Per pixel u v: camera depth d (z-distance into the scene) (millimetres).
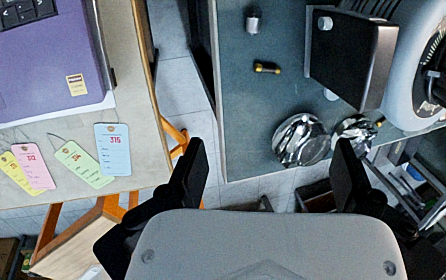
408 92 184
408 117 207
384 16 176
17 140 253
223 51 243
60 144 277
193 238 74
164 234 77
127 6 205
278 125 327
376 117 374
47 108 188
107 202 419
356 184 99
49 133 263
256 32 223
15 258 1218
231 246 70
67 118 259
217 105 301
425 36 148
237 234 74
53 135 266
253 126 317
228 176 365
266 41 247
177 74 1016
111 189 349
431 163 1406
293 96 302
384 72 173
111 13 204
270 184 1668
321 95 313
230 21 224
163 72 993
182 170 119
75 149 287
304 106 317
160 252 71
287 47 257
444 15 138
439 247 3101
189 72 1025
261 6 221
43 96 180
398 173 2238
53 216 613
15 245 1355
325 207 1811
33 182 296
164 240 75
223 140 321
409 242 78
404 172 2282
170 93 1064
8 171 273
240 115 301
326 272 59
